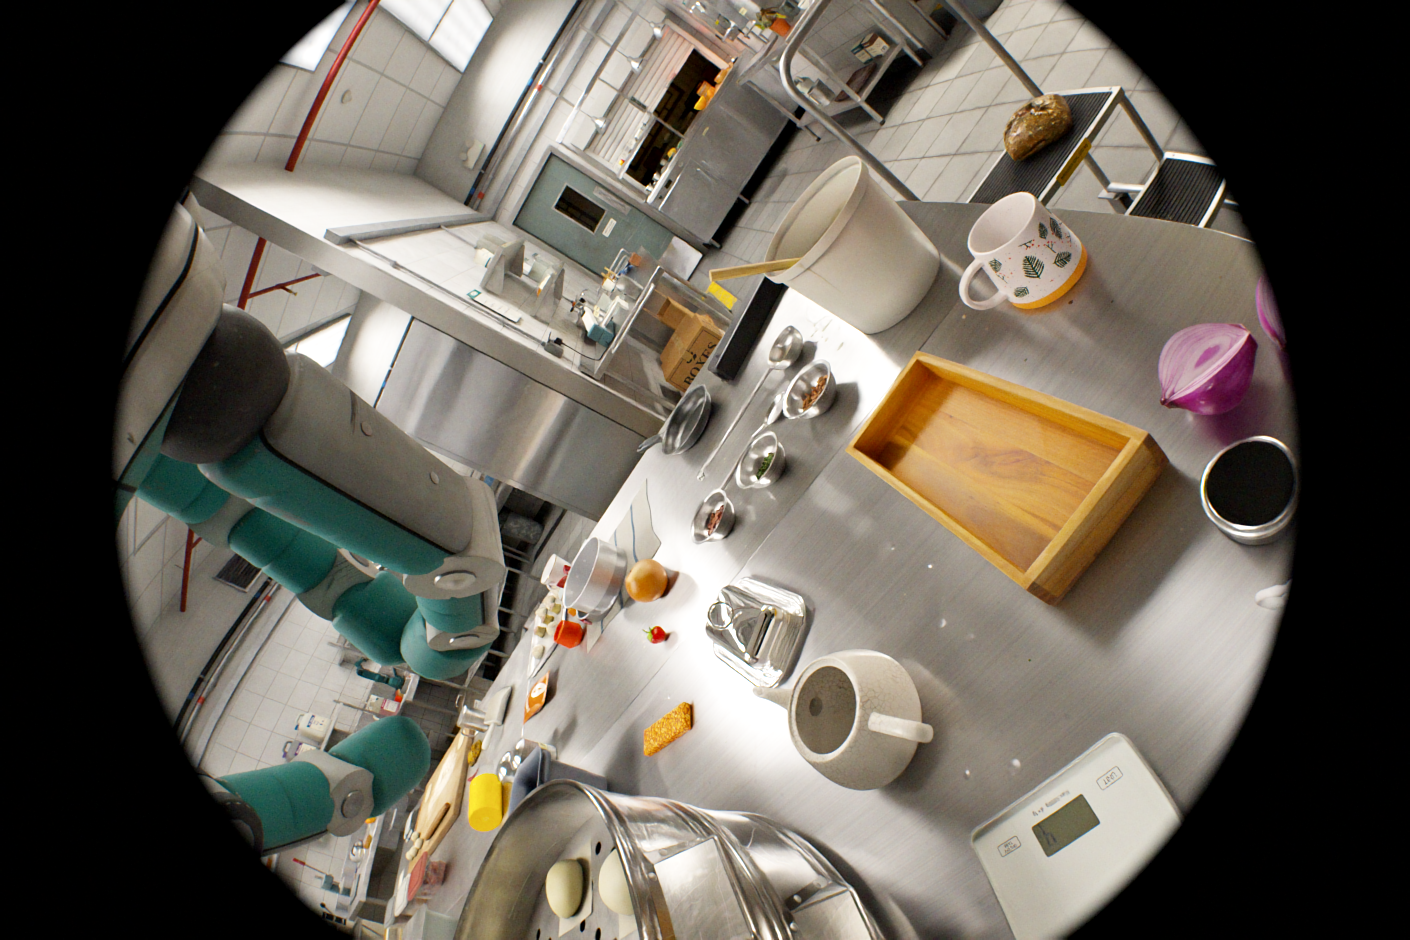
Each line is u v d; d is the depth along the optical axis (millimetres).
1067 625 384
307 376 59
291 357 59
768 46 3323
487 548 90
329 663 4618
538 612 1684
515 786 864
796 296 1137
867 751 413
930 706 454
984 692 418
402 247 2769
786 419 924
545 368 2623
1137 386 414
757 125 4941
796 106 4904
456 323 2441
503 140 5118
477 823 1202
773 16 3245
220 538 106
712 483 1068
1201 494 317
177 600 4020
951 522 466
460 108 4892
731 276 752
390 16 2788
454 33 3851
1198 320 383
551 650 1458
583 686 1163
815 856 450
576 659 1279
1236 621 282
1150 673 318
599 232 5784
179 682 3489
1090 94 1008
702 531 951
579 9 4643
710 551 943
